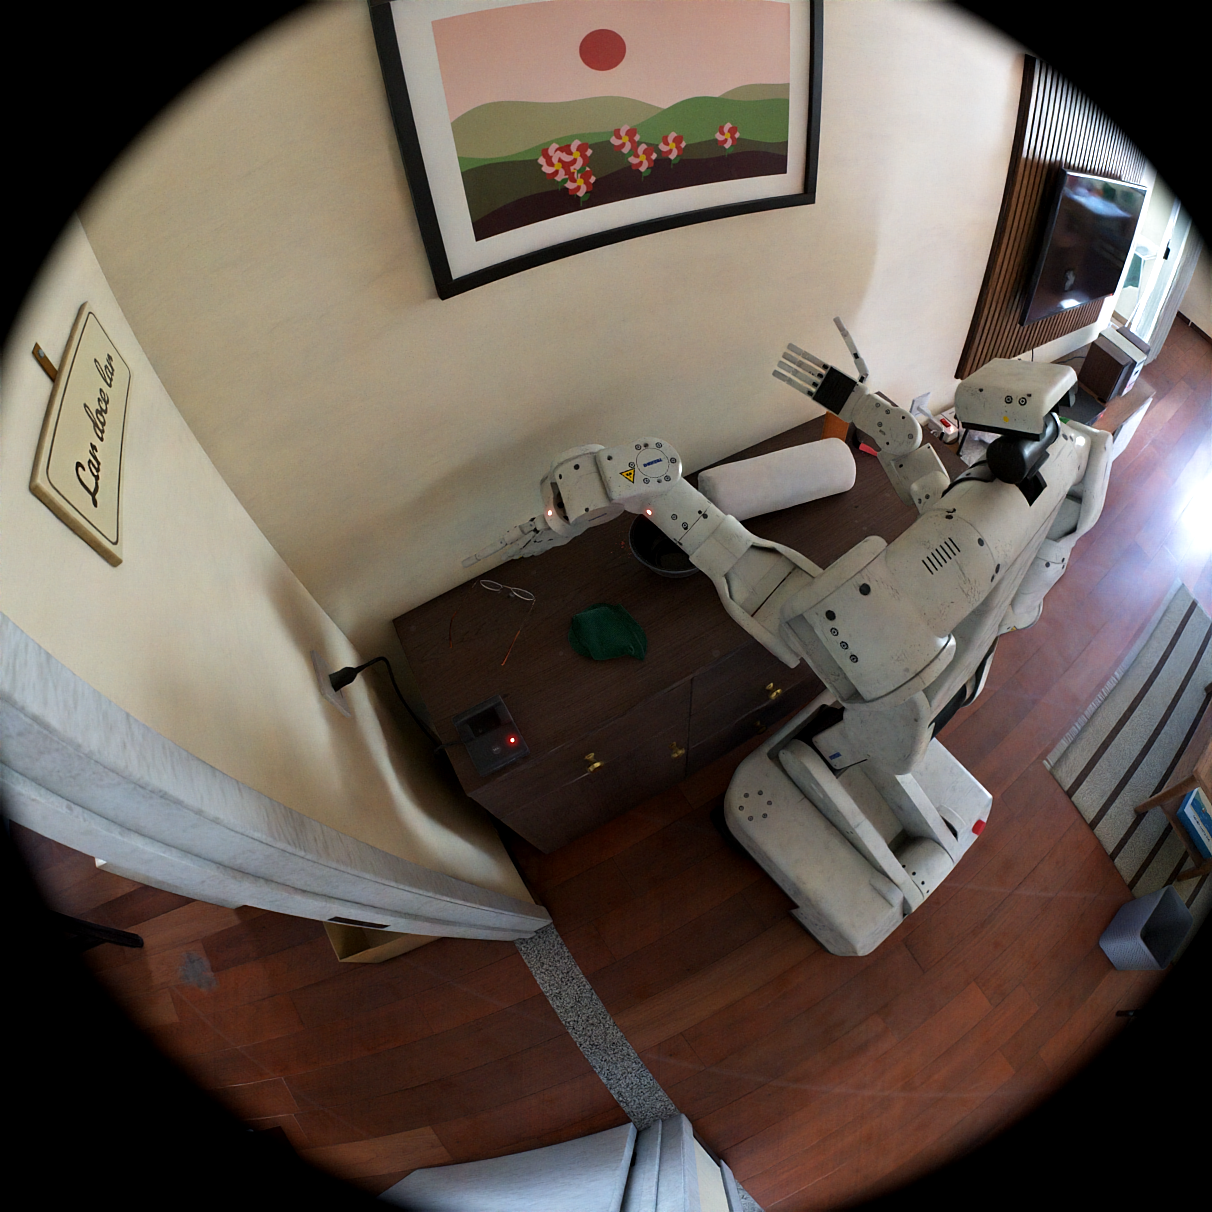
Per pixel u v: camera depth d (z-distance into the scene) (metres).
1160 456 2.369
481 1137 1.071
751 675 1.208
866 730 0.879
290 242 0.540
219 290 0.526
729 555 0.801
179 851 0.334
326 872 0.496
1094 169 1.073
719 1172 0.914
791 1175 0.947
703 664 1.035
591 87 0.557
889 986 1.277
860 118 0.755
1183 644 1.729
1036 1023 1.090
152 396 0.516
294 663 0.720
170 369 0.552
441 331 0.757
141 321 0.481
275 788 0.480
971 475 0.530
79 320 0.328
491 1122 1.105
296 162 0.466
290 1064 1.156
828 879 1.167
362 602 1.053
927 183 0.940
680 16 0.504
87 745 0.225
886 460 0.961
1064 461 0.539
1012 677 1.778
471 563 0.908
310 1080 1.132
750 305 1.008
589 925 1.472
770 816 1.266
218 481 0.688
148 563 0.410
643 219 0.760
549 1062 1.230
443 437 0.895
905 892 1.122
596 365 0.948
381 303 0.675
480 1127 1.093
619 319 0.899
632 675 1.032
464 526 1.061
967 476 0.534
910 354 1.385
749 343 1.083
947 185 0.965
